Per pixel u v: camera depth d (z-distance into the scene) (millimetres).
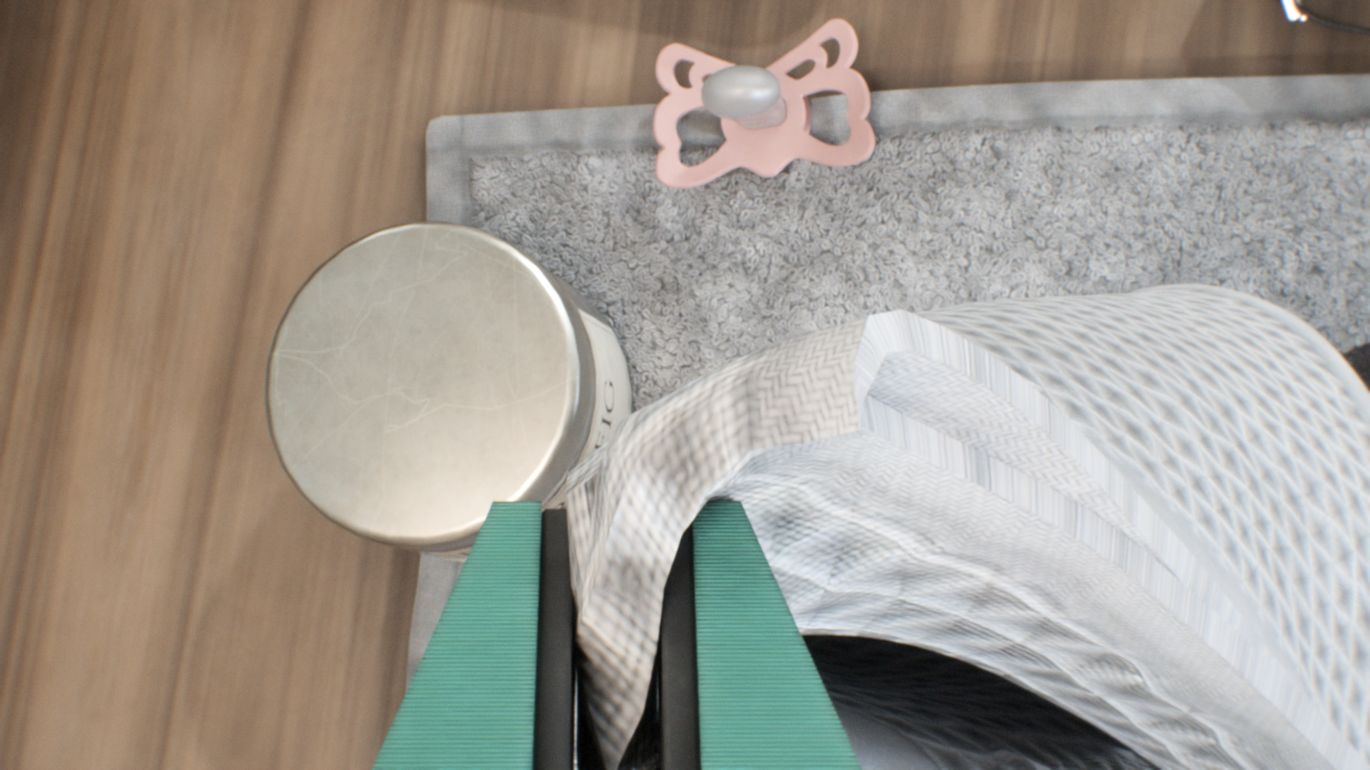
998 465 181
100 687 717
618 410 673
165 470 721
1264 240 660
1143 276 666
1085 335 369
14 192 743
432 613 695
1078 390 336
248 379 720
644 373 691
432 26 722
